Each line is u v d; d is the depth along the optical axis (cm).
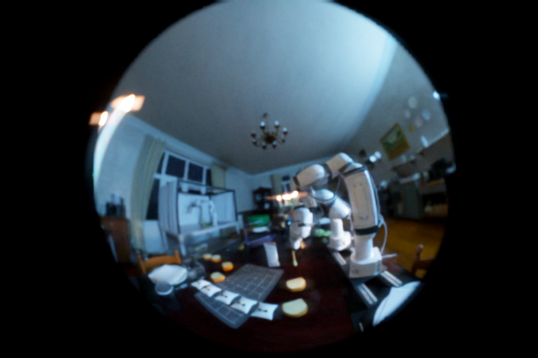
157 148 160.0
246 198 598.3
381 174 222.2
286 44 79.3
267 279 38.0
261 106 206.9
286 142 375.5
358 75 114.6
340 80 139.9
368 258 22.0
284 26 47.0
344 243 50.0
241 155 415.2
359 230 22.2
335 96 185.4
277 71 130.0
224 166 439.7
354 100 188.2
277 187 647.9
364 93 157.7
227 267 47.1
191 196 242.6
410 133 84.4
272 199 624.2
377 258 19.1
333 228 57.4
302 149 448.7
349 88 155.4
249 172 642.2
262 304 19.1
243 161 474.0
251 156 439.9
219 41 54.8
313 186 566.6
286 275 40.3
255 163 521.1
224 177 422.7
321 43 70.0
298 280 32.5
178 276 23.7
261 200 623.9
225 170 443.1
